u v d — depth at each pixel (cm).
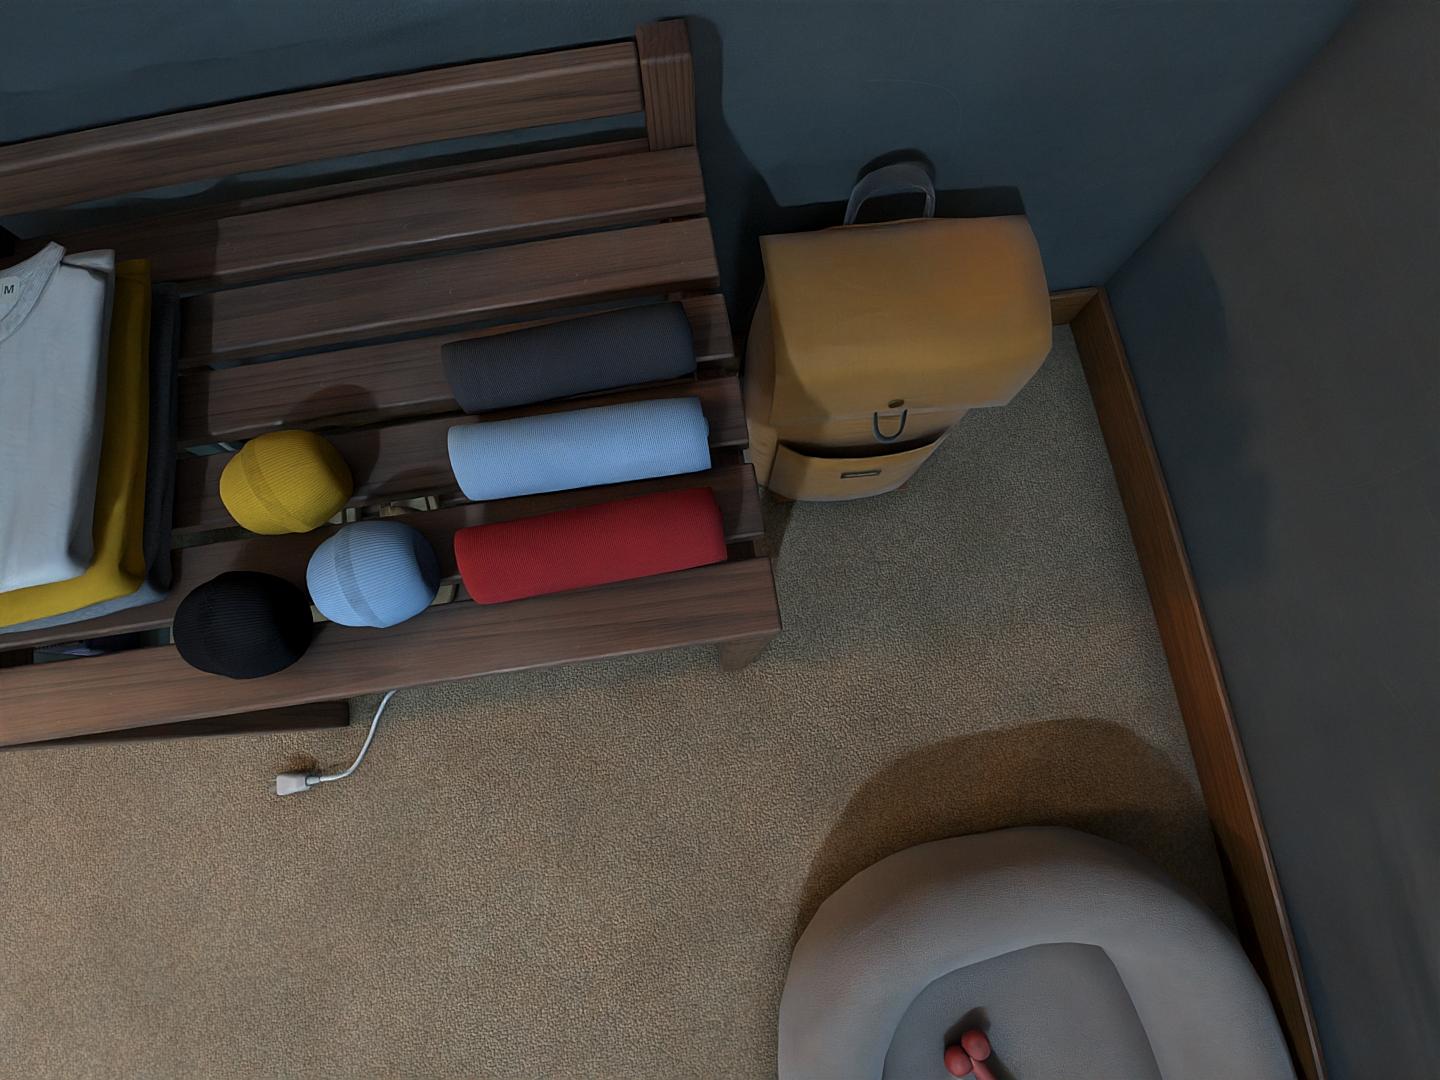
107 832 86.8
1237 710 79.3
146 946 83.8
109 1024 81.9
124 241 47.6
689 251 46.6
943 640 90.5
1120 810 85.7
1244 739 78.7
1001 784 86.6
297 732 89.2
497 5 44.4
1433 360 52.2
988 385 62.6
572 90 43.7
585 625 41.3
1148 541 89.5
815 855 85.2
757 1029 81.1
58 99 45.1
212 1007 82.2
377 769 88.1
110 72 44.1
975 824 85.6
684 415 39.8
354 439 44.1
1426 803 57.7
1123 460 92.2
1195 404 78.9
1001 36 52.1
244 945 83.7
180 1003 82.3
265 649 37.3
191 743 89.1
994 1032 75.3
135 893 85.1
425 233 47.3
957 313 57.2
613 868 85.2
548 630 41.3
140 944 83.8
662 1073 80.2
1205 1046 66.1
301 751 88.7
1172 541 84.9
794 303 57.3
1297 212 61.9
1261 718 75.7
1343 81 55.3
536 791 87.3
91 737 50.9
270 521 39.4
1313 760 69.3
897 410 66.2
